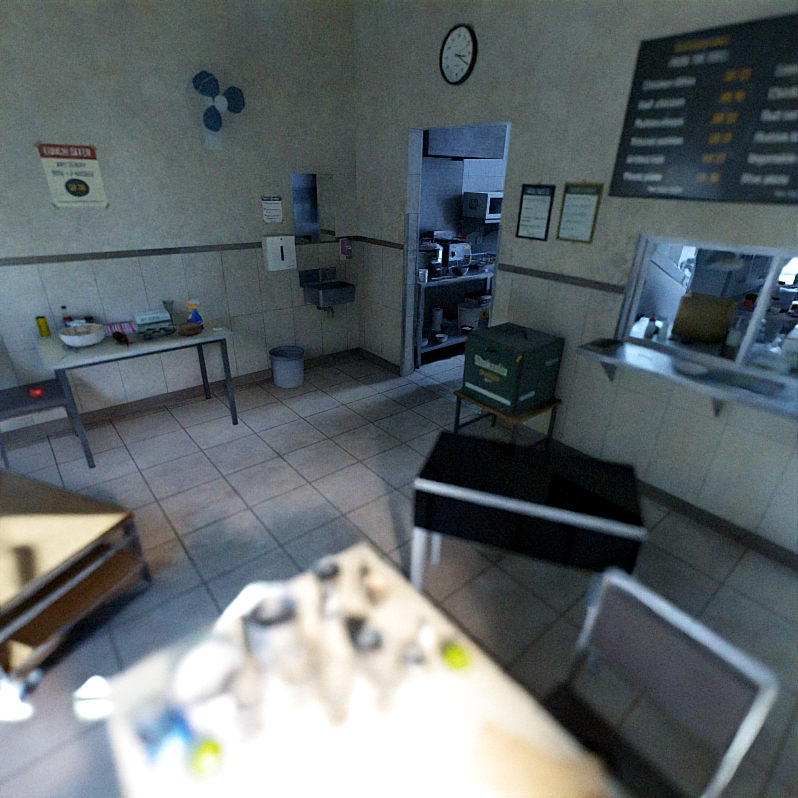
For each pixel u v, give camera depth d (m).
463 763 0.929
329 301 4.180
